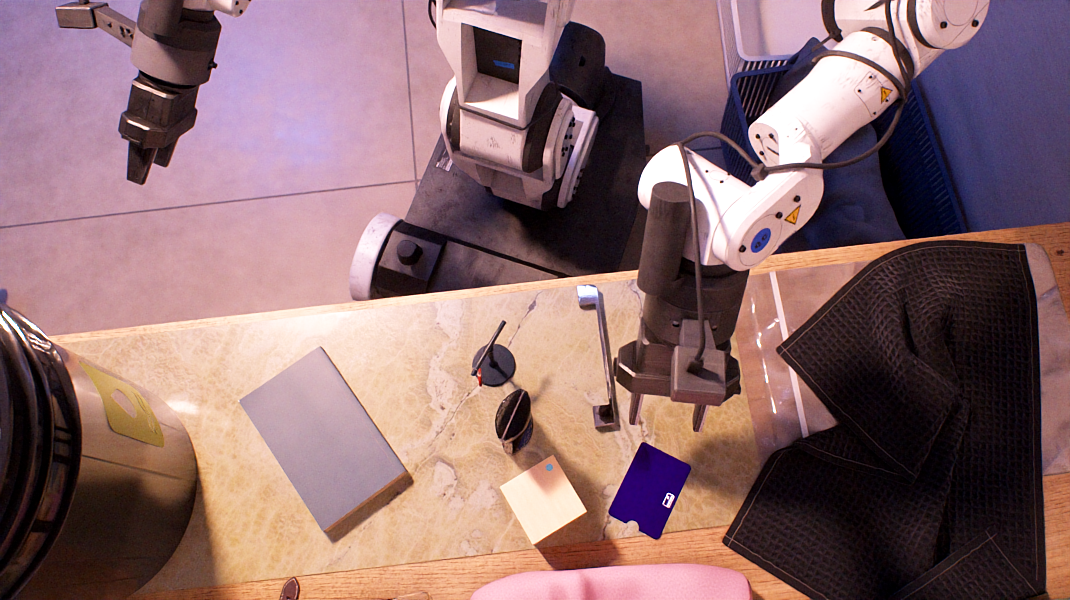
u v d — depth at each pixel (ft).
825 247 5.970
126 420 2.617
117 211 6.435
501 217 5.773
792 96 2.378
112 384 2.687
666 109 6.641
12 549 2.002
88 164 6.556
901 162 6.486
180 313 6.188
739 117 5.752
